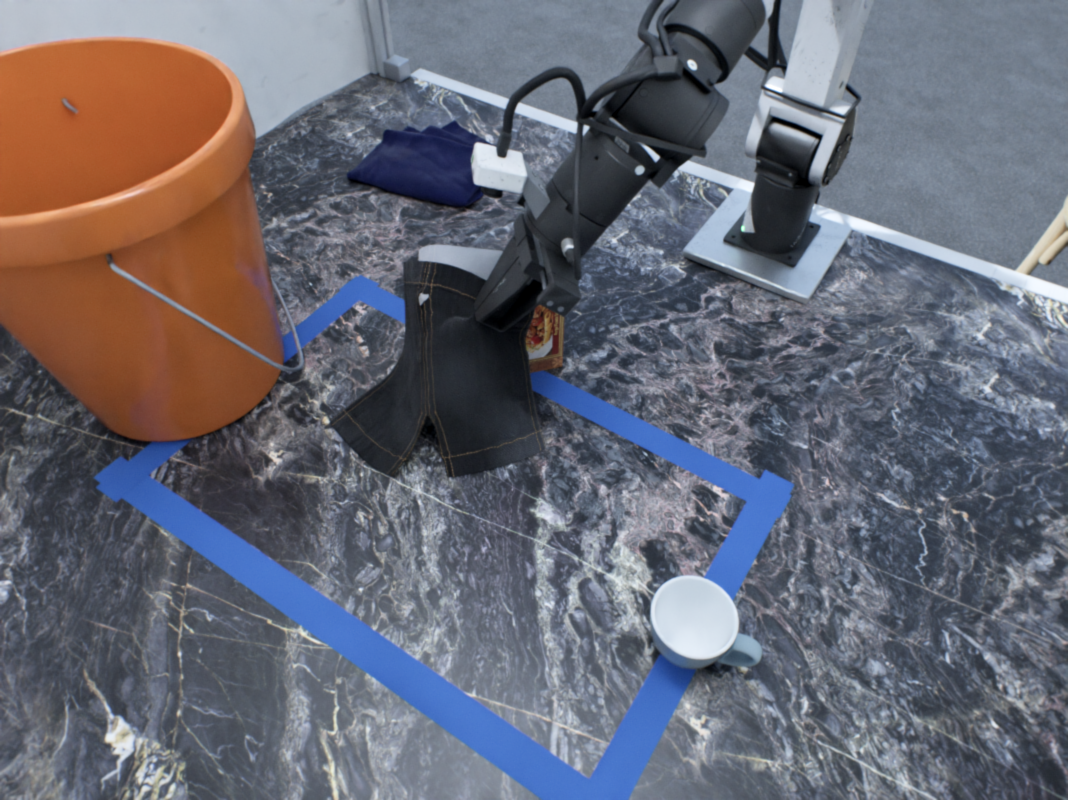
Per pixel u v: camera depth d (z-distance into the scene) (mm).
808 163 764
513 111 512
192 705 539
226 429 703
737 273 846
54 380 741
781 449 693
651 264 866
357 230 903
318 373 750
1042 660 566
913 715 539
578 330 794
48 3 757
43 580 601
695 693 547
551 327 711
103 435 697
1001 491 665
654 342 783
